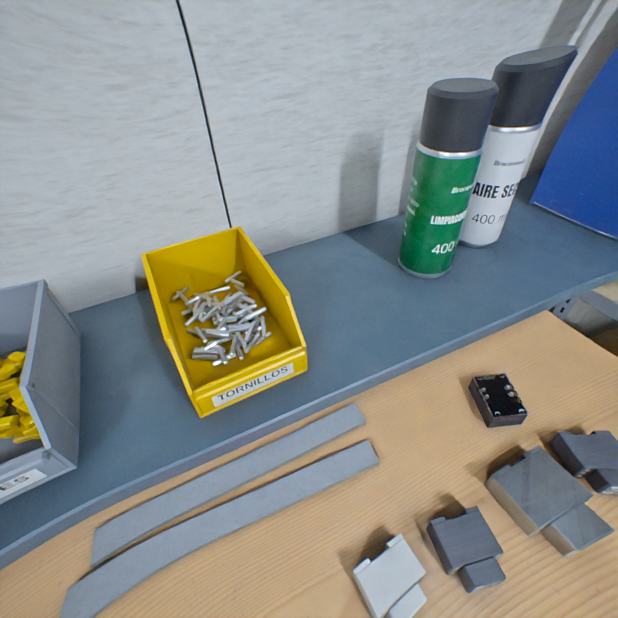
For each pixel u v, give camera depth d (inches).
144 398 13.00
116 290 17.51
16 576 24.20
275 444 28.29
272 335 14.77
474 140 12.95
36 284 13.46
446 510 24.85
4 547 10.15
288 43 14.20
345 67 15.69
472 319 15.22
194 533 24.00
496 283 16.84
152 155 14.55
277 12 13.50
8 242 14.38
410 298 16.31
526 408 30.22
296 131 16.52
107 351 14.70
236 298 14.61
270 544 23.78
